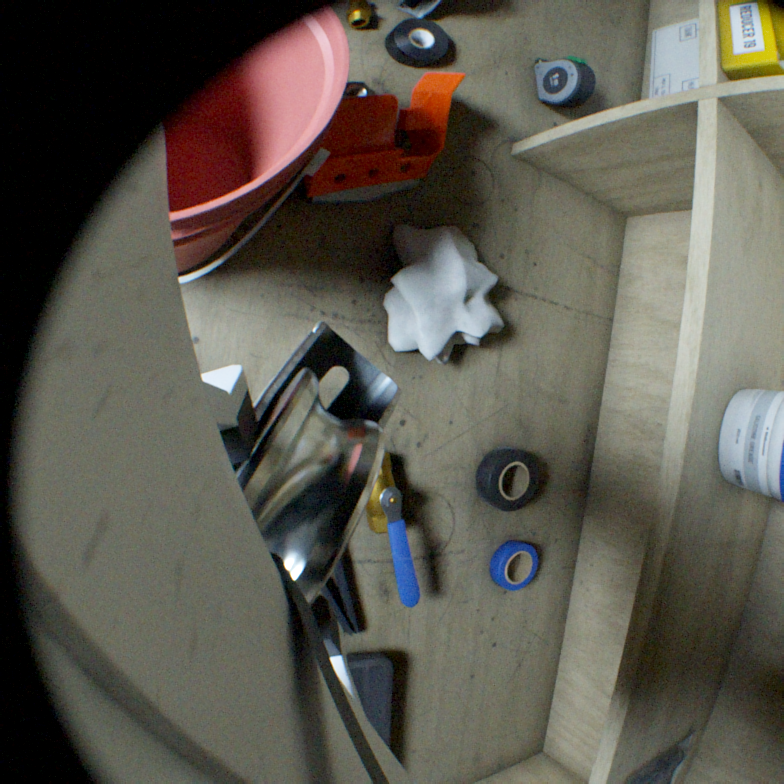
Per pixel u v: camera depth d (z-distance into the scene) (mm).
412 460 478
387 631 500
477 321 436
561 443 622
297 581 93
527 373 556
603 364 643
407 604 457
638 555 623
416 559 508
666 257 568
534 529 624
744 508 438
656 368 592
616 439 642
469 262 406
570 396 614
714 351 335
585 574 687
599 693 674
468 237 452
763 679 499
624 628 641
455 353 482
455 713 600
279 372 119
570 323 583
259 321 334
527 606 649
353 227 366
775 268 393
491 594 598
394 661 514
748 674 513
